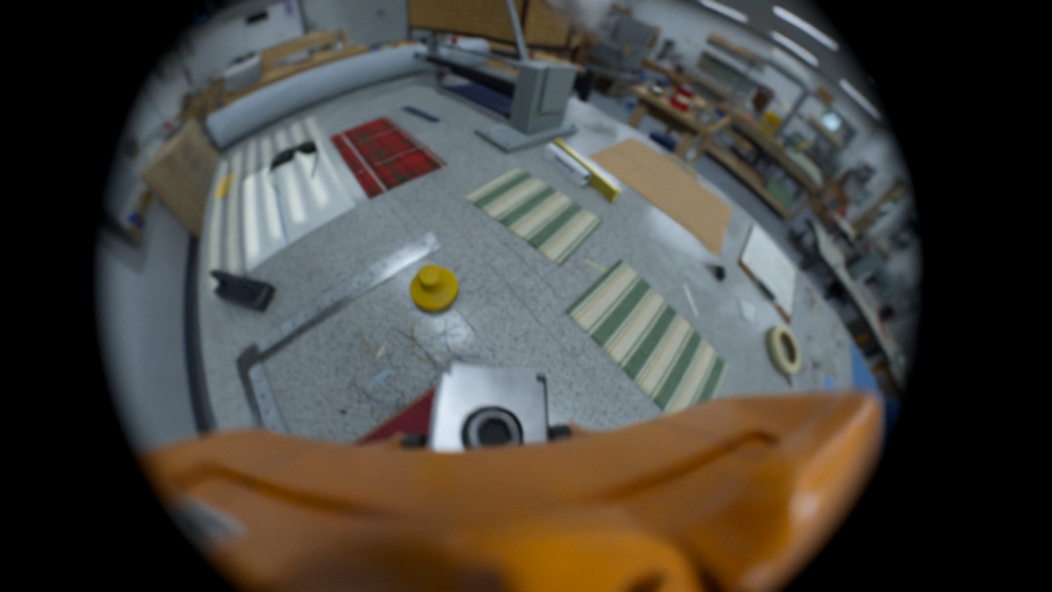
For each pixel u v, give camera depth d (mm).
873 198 1805
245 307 305
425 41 727
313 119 664
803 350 382
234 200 430
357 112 690
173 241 968
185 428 551
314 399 261
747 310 416
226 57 1541
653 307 397
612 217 508
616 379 327
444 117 683
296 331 302
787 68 1665
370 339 318
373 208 447
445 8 1654
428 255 403
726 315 409
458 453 65
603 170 609
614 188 512
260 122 610
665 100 1419
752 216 2379
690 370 340
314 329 311
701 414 66
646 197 571
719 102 5217
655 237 495
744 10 2402
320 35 1018
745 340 382
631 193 571
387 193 473
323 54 996
